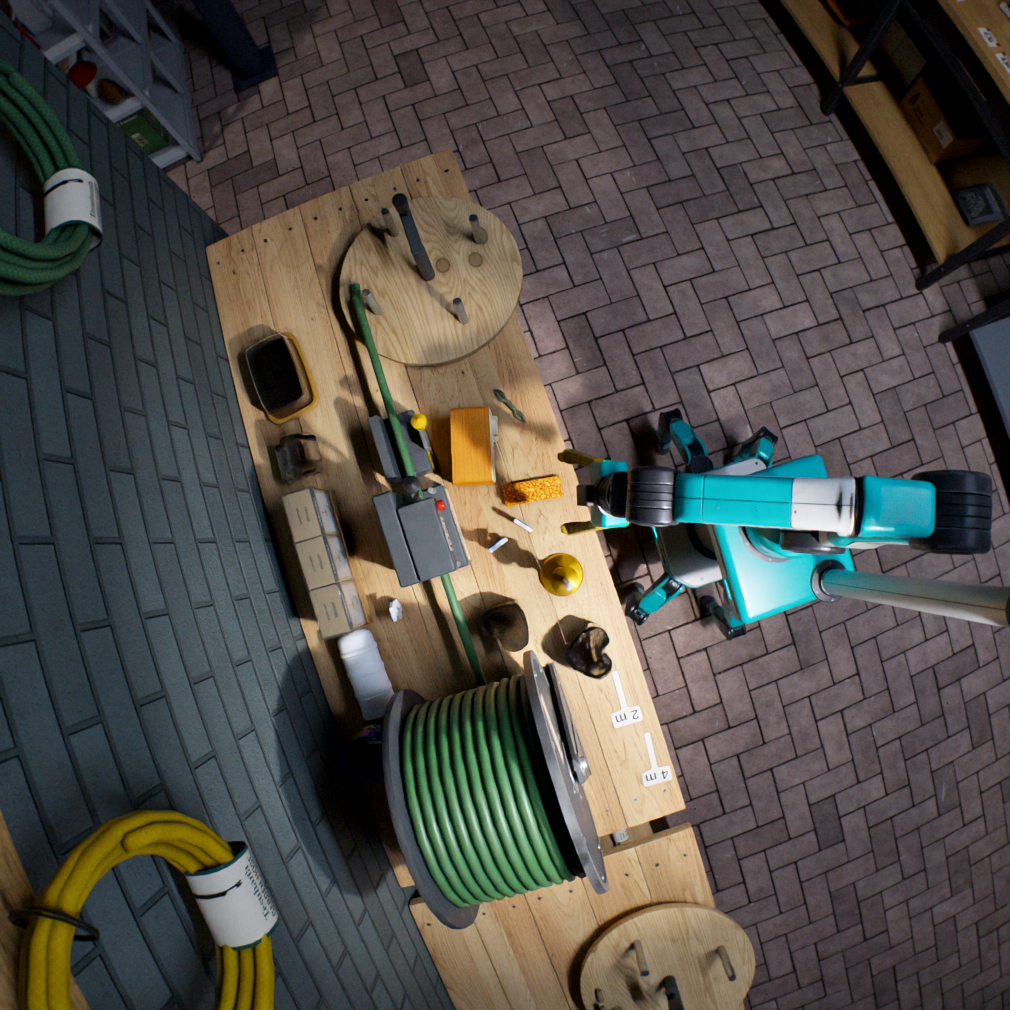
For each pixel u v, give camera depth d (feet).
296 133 7.208
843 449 6.304
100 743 1.831
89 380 2.464
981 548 1.800
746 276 6.562
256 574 3.602
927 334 6.321
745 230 6.609
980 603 2.014
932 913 5.657
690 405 6.489
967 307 6.304
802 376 6.411
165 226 3.683
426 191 4.166
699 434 6.453
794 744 6.061
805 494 2.082
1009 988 5.367
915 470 6.203
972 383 6.221
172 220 3.820
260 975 1.562
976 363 6.235
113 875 1.608
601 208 6.769
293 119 7.237
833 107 6.460
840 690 6.067
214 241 4.553
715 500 2.261
